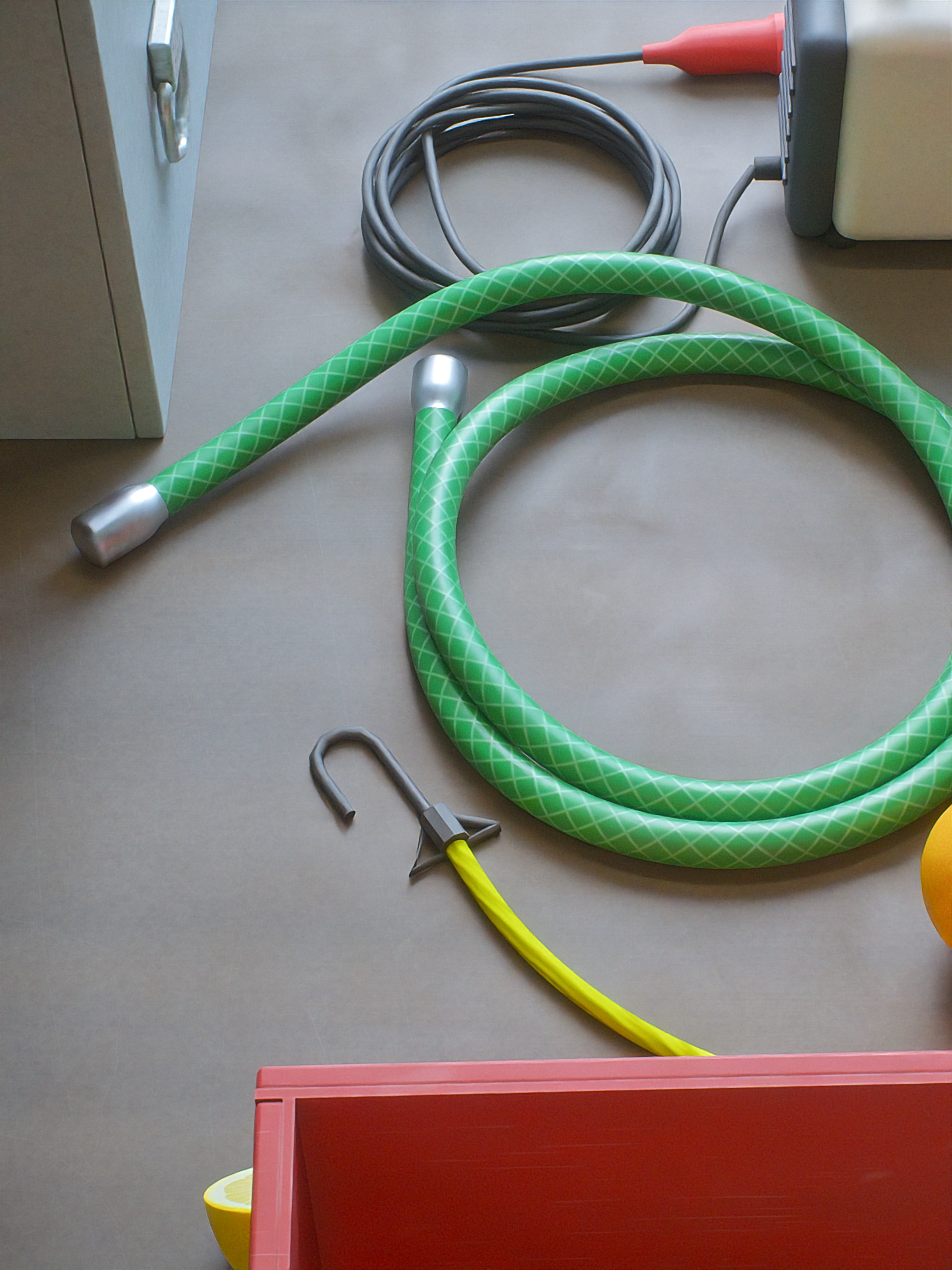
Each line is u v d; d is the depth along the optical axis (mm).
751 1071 713
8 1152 952
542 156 1240
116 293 1081
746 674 1065
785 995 980
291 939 999
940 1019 972
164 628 1086
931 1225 770
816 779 1014
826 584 1090
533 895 1008
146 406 1130
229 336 1179
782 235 1206
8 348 1106
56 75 997
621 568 1098
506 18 1296
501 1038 973
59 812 1035
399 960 993
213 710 1061
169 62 1101
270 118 1260
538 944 986
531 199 1224
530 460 1133
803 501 1116
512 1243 776
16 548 1112
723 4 1298
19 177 1036
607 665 1069
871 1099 716
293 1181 702
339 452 1138
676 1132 728
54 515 1122
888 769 1019
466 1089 712
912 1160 741
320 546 1109
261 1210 693
